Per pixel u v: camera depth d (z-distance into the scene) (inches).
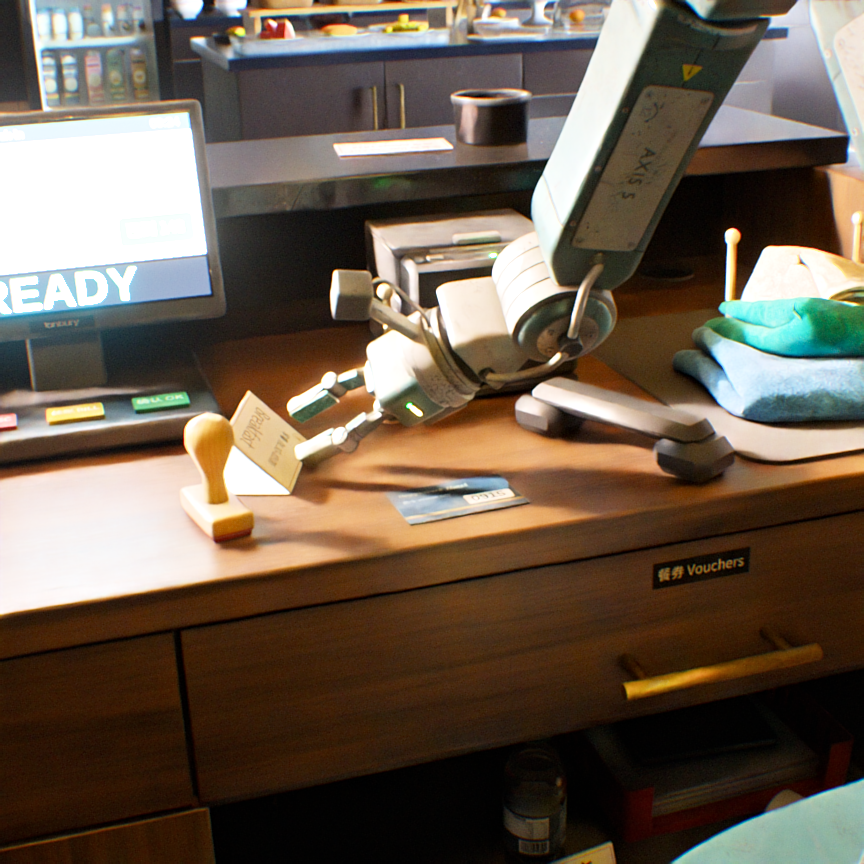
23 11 228.35
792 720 55.27
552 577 34.10
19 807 31.78
